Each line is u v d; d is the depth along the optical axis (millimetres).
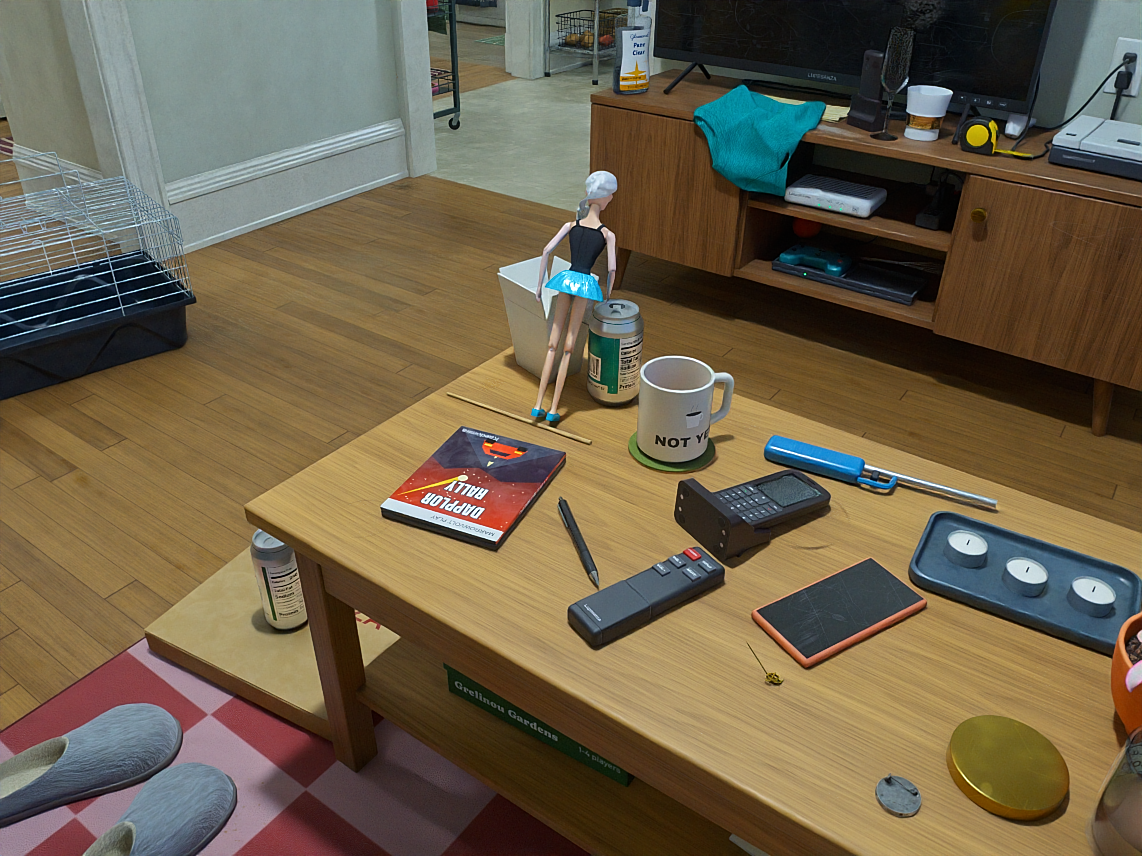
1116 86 1910
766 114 1967
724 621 819
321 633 1043
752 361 2142
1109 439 1878
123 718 1162
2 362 1897
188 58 2487
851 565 873
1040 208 1712
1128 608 830
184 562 1513
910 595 836
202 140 2605
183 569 1499
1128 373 1745
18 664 1316
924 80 1938
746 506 921
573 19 4875
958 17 1846
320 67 2858
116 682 1285
